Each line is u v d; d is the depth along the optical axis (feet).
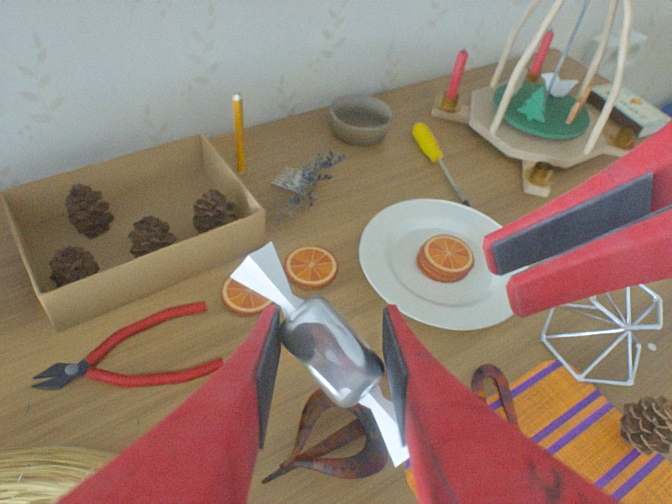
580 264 0.453
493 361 1.497
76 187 1.527
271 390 0.471
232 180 1.709
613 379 1.495
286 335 0.515
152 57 1.765
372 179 1.993
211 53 1.876
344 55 2.219
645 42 3.314
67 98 1.699
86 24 1.579
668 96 4.492
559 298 0.485
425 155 2.131
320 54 2.146
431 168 2.077
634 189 0.485
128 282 1.442
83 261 1.440
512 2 2.572
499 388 1.423
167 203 1.780
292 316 0.518
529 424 1.370
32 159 1.773
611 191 0.483
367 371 0.501
